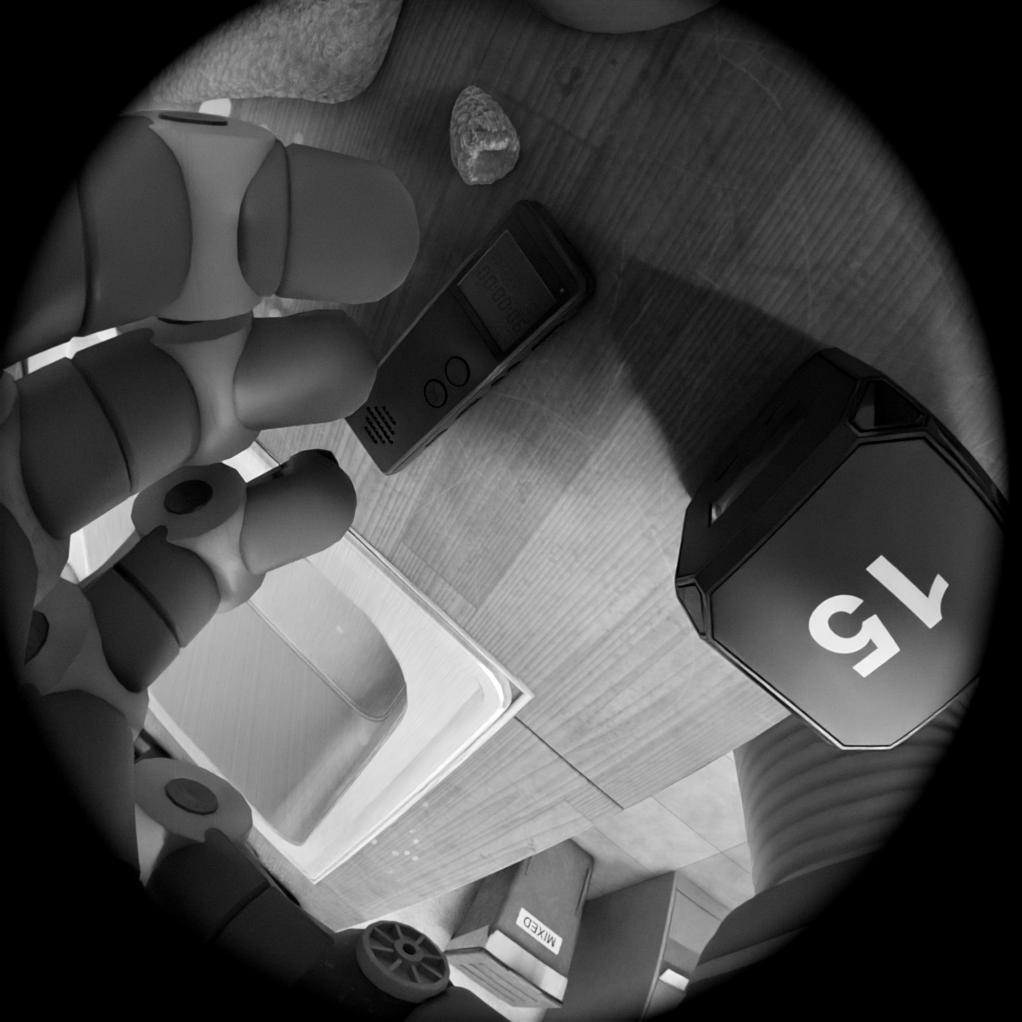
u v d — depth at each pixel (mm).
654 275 126
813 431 80
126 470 67
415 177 145
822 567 78
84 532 415
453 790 265
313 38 129
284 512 100
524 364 152
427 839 306
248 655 582
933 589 69
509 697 212
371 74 133
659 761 188
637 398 140
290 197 60
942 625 70
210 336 75
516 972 1213
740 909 430
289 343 86
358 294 75
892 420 67
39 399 55
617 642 175
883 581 73
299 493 102
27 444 52
